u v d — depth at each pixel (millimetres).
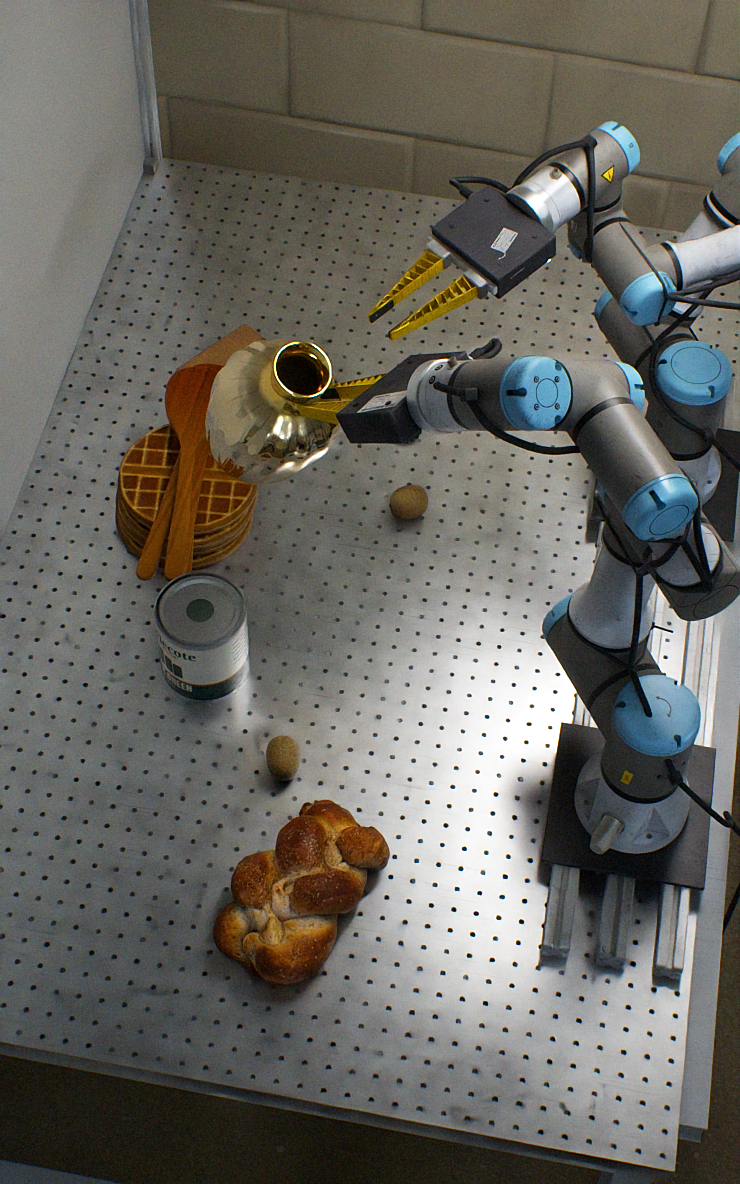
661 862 1943
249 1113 2683
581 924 1938
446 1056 1848
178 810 2009
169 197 2594
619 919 1913
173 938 1919
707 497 2228
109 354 2412
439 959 1911
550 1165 2646
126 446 2318
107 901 1942
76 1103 2686
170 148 2894
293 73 2707
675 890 1936
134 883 1955
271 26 2646
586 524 2258
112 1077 2711
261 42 2674
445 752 2060
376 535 2241
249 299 2477
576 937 1929
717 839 2005
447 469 2306
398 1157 2649
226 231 2555
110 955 1906
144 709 2086
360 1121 1873
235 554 2220
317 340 2434
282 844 1916
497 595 2191
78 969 1896
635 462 1477
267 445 1779
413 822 2006
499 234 1891
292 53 2677
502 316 2468
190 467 2171
